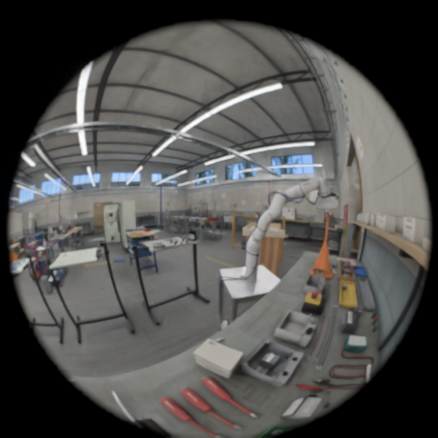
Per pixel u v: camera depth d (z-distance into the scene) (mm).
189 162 9917
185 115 3996
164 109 3359
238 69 1655
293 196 884
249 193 8199
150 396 127
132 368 635
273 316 537
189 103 3250
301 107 2771
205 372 268
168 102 2996
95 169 6223
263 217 999
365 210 917
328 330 351
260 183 7597
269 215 1003
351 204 2079
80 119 914
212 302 1996
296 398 108
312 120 3298
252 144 6832
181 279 2700
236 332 461
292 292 712
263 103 3123
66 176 4722
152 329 1288
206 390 195
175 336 1248
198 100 3129
